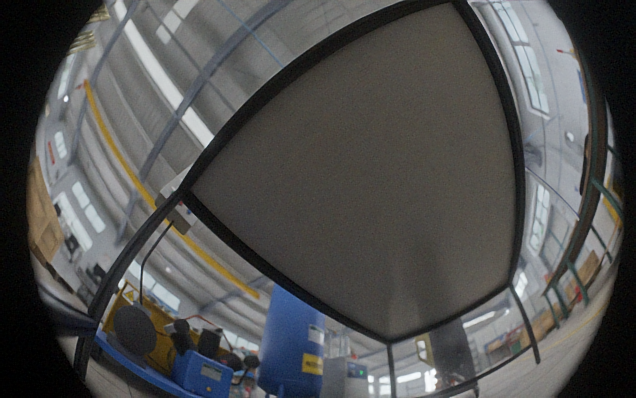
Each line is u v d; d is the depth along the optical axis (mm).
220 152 576
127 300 660
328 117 519
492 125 474
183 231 903
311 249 789
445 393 737
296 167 603
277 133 546
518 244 731
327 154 579
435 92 452
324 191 646
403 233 733
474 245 775
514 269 879
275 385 959
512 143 482
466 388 698
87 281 1343
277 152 578
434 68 412
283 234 751
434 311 1133
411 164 582
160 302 6778
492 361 3674
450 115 484
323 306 993
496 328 4588
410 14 325
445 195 636
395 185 625
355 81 460
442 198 643
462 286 972
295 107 505
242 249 757
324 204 673
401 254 797
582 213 538
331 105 500
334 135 547
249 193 658
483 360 4011
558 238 2967
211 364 729
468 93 434
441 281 922
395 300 1009
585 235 716
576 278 587
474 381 661
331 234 743
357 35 356
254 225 733
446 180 604
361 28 344
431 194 636
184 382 515
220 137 517
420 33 357
